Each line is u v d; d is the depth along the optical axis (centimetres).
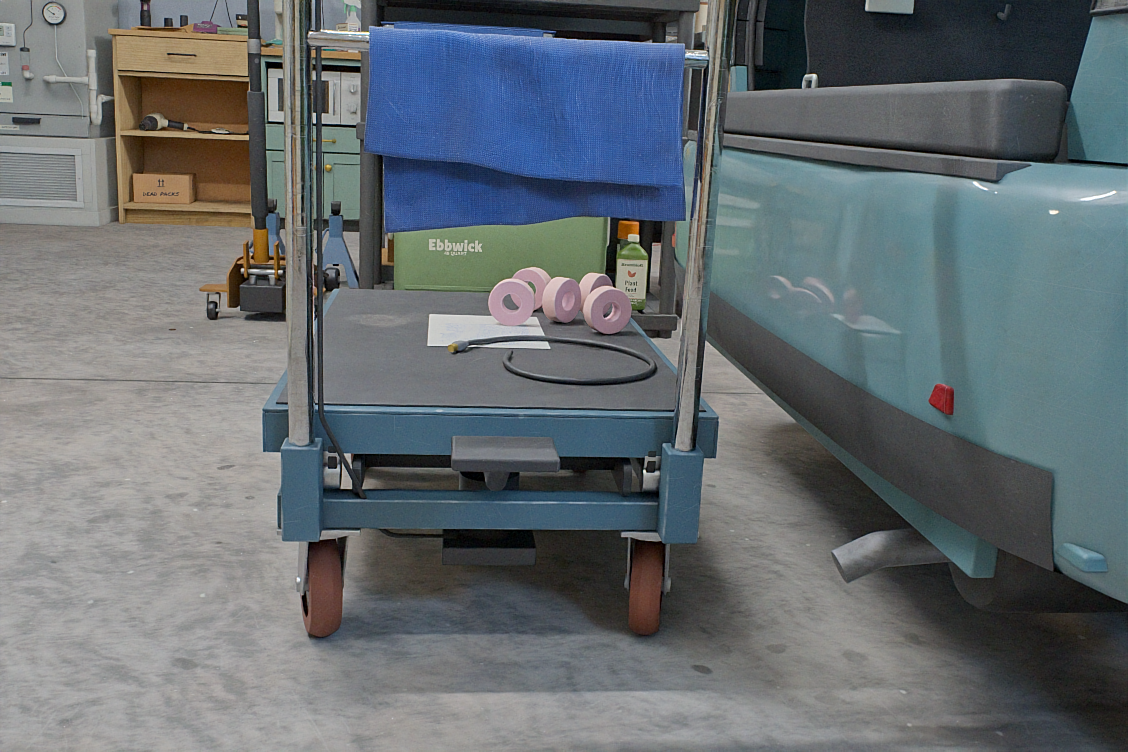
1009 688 129.4
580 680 126.6
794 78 227.5
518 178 113.2
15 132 511.8
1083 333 83.4
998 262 90.0
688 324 118.3
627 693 124.3
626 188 115.3
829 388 120.1
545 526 125.9
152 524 166.0
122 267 406.3
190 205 546.2
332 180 540.3
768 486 197.3
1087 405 83.7
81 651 127.4
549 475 197.5
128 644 129.6
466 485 132.0
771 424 237.9
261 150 304.7
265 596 144.0
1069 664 136.0
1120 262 80.9
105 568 149.9
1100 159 92.5
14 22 502.0
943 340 96.8
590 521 126.4
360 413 121.3
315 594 127.8
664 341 320.3
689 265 116.9
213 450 202.1
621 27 349.3
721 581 155.7
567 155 111.0
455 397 127.0
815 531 176.6
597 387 134.8
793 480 201.3
